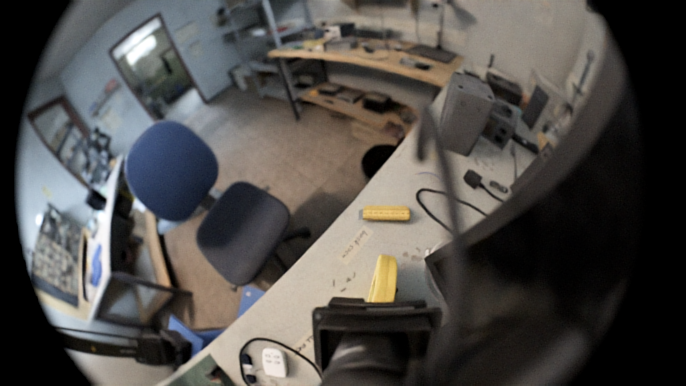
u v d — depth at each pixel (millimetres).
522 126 402
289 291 274
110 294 474
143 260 900
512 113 340
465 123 307
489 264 83
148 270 846
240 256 645
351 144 1527
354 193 1256
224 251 666
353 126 1478
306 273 290
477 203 304
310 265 298
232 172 1573
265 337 224
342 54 881
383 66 739
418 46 853
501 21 440
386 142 1362
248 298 908
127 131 1726
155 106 2647
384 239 305
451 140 360
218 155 1771
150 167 491
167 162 556
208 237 710
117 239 966
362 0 924
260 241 676
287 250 1089
